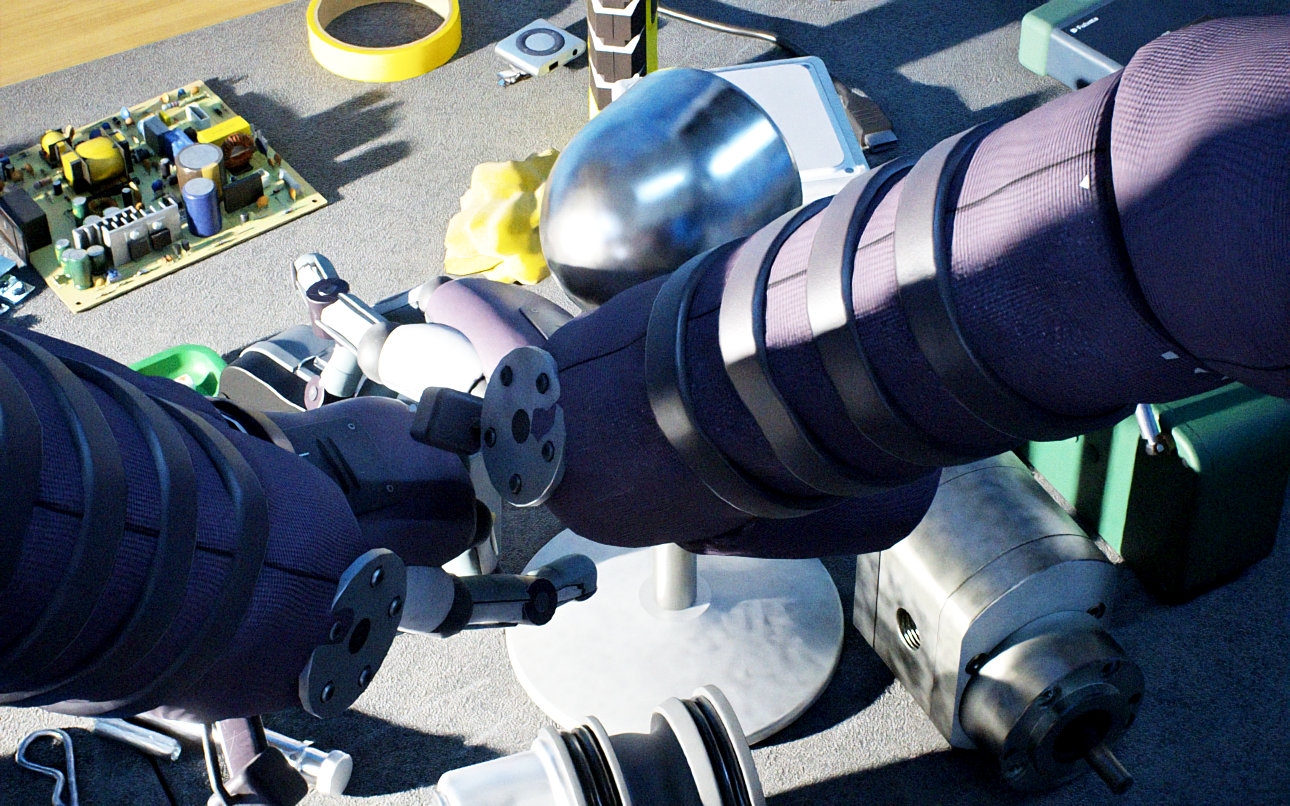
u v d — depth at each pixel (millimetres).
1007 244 571
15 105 1434
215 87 1445
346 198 1368
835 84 1430
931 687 1060
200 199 1322
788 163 957
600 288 935
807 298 626
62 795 1067
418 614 833
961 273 584
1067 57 1418
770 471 668
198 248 1333
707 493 688
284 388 1127
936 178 594
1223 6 1496
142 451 548
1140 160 534
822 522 764
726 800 961
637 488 705
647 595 1119
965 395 598
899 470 652
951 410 609
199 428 589
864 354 614
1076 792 1063
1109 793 1063
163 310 1300
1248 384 544
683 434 674
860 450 643
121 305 1303
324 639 637
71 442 518
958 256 585
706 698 998
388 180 1379
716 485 682
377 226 1350
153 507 545
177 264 1323
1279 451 1098
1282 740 1083
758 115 953
